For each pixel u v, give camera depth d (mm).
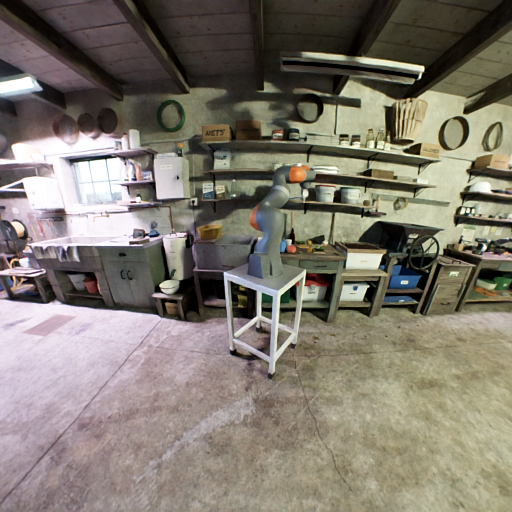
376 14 843
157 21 1005
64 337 1413
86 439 743
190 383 1147
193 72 1542
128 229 2189
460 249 2044
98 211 2106
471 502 540
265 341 1616
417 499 572
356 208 2056
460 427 806
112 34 1061
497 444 707
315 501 596
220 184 2004
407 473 656
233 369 1296
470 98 1505
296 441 824
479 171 1760
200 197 2056
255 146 1775
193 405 997
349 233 2164
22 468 597
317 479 666
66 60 1075
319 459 741
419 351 1395
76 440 731
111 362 1231
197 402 1018
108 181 2123
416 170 1866
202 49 1270
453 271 1722
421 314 1938
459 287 1792
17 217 2148
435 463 676
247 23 1053
